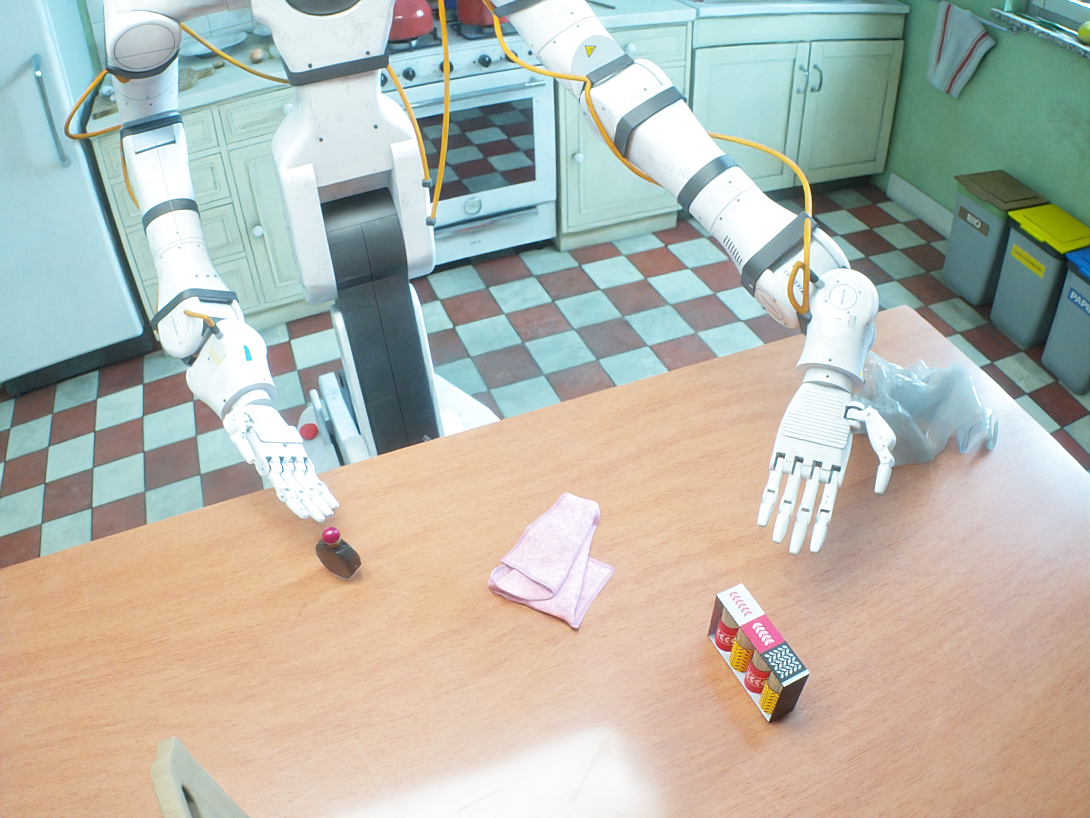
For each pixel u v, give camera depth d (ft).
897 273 9.082
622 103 2.981
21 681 2.605
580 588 2.905
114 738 2.464
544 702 2.610
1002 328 8.243
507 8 3.029
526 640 2.791
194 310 3.176
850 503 3.199
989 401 3.633
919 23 8.809
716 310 8.533
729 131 9.134
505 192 8.591
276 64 6.894
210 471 6.973
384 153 3.424
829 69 9.030
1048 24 7.005
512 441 3.523
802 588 2.906
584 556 3.016
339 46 2.964
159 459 7.102
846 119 9.636
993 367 7.769
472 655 2.751
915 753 2.377
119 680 2.643
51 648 2.727
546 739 2.510
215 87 6.556
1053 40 6.913
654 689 2.632
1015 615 2.736
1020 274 7.705
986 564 2.926
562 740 2.506
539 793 2.371
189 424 7.448
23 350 7.310
